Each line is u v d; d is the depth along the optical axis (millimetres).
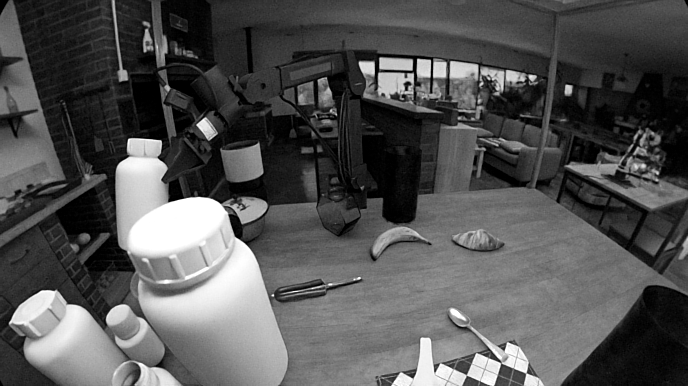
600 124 5732
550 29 3300
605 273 420
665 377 111
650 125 3279
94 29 995
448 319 396
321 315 421
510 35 4463
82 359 187
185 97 360
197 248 181
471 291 449
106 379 211
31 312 157
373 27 5298
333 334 384
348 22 4813
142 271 170
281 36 5191
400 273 515
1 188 825
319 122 2860
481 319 385
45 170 1158
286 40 5254
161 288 172
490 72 5870
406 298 450
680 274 1210
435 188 1839
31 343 152
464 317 390
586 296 377
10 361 521
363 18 4472
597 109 5581
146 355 273
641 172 1383
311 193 3054
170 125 635
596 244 522
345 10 3881
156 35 515
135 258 164
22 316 149
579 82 6579
